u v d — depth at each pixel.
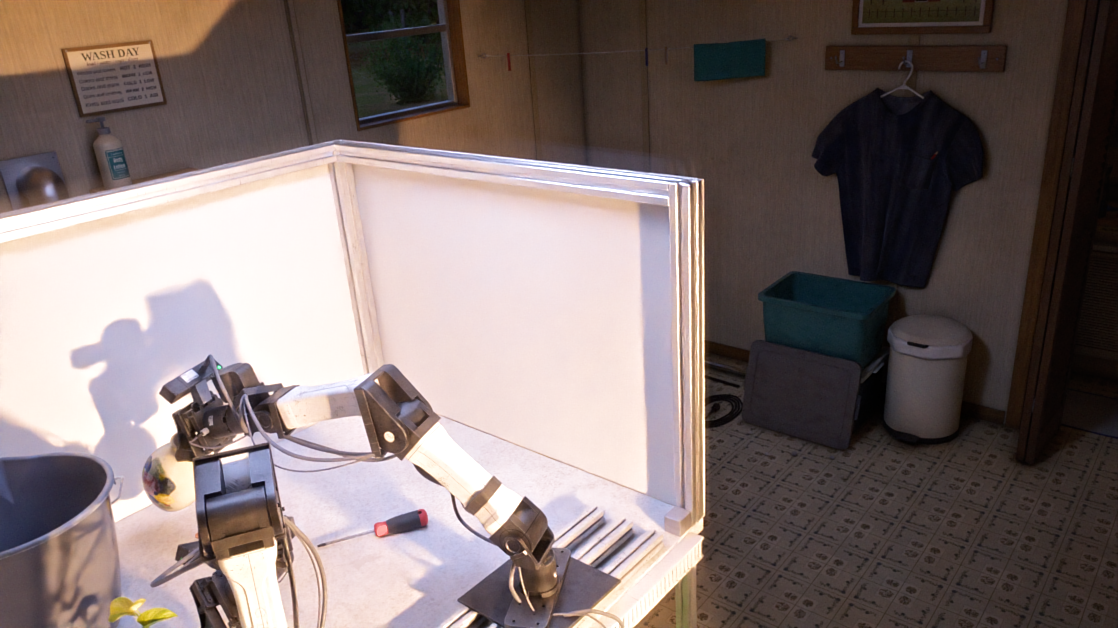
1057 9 2.842
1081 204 2.842
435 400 2.086
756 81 3.603
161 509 1.630
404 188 1.889
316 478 1.858
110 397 1.692
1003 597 2.517
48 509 1.489
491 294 1.820
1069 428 3.364
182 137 2.685
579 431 1.786
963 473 3.123
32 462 1.465
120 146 2.454
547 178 1.564
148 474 1.574
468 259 1.830
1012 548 2.718
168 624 1.453
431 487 1.796
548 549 1.393
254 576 1.010
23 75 2.313
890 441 3.359
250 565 1.007
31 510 1.480
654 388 1.609
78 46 2.404
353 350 2.142
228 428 1.502
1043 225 3.077
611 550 1.551
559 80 4.040
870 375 3.403
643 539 1.538
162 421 1.786
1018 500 2.950
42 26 2.325
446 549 1.596
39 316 1.562
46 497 1.484
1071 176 2.868
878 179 3.306
